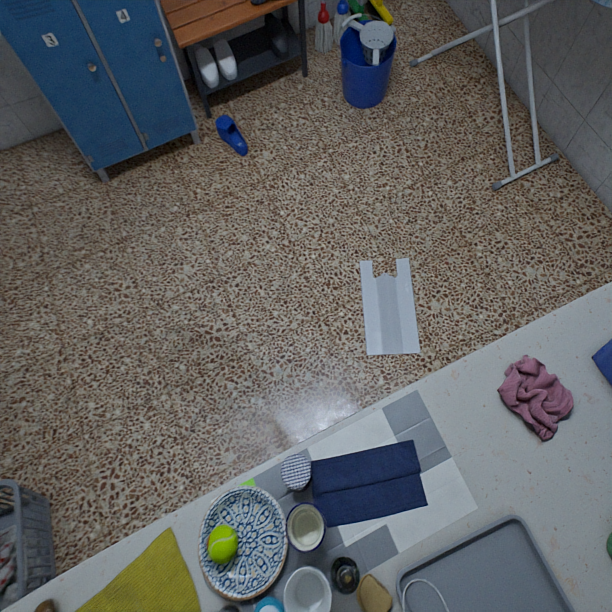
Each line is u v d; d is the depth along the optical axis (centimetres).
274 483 108.3
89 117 220.6
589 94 222.3
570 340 117.0
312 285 228.1
